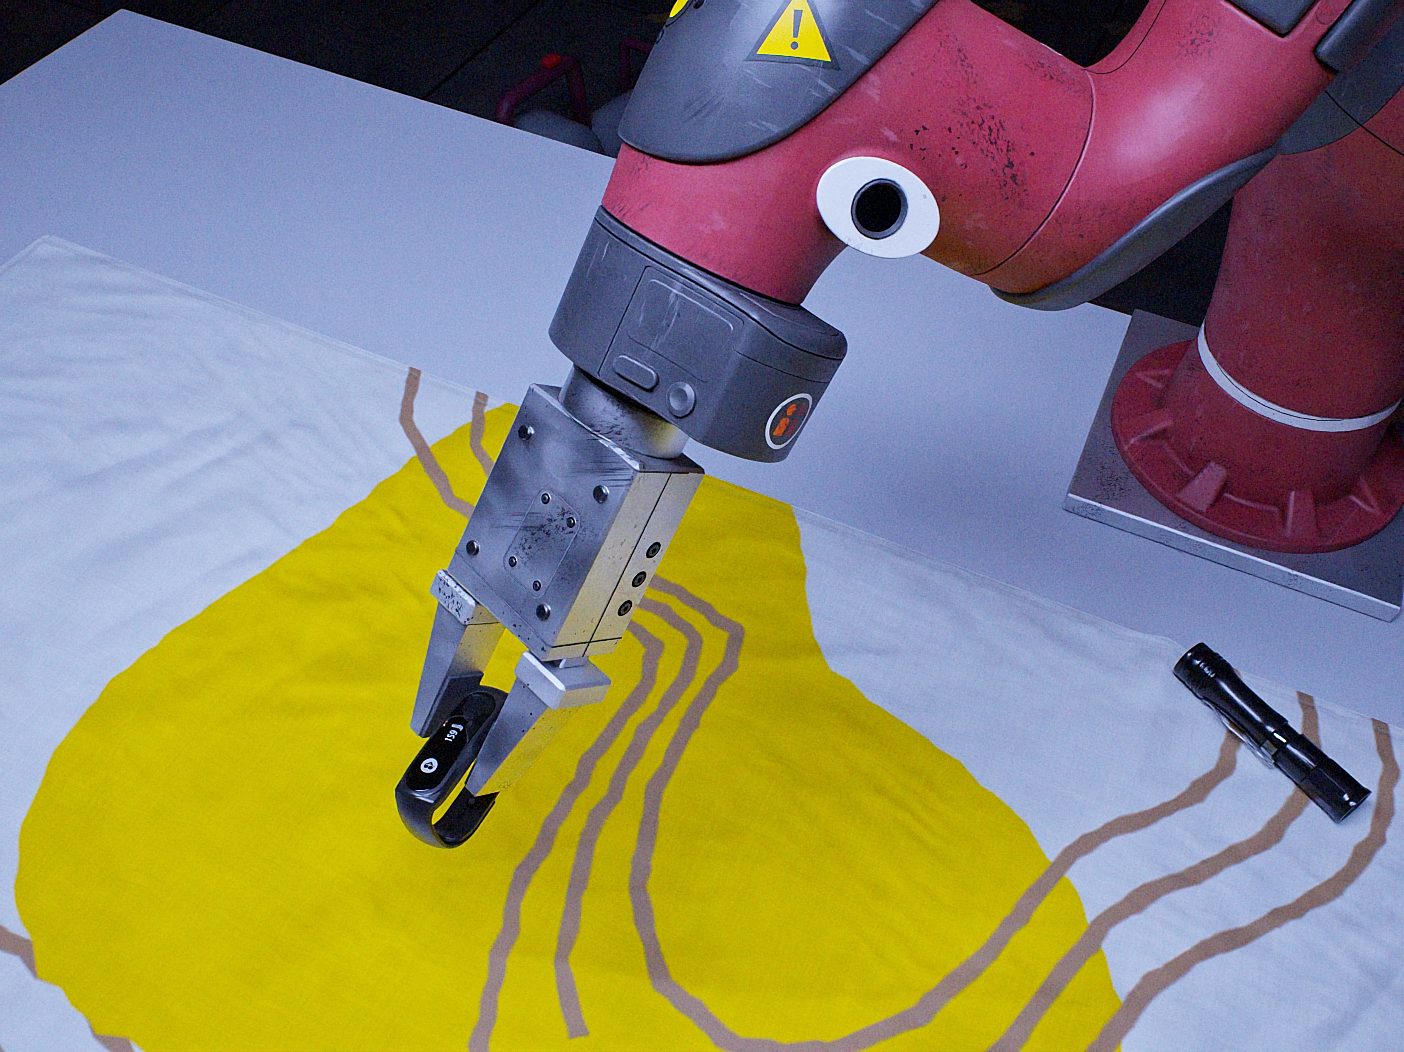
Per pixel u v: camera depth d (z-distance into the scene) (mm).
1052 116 434
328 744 756
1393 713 799
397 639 806
